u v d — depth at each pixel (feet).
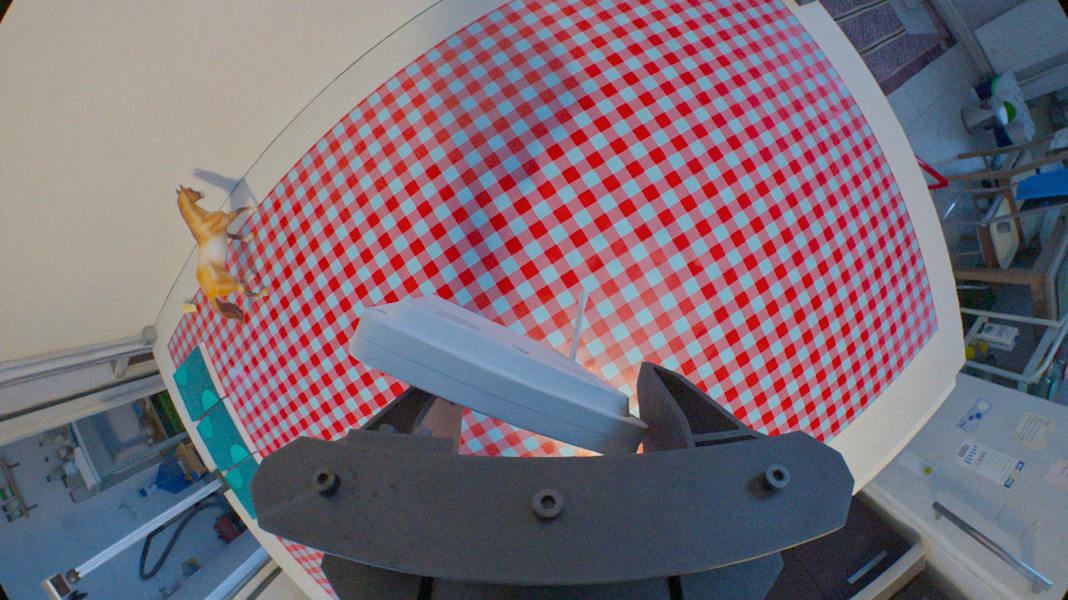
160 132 0.805
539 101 1.303
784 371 1.319
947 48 2.707
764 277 1.289
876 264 1.206
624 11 1.210
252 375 1.607
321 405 1.564
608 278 1.358
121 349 1.402
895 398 1.256
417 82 1.339
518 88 1.304
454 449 0.195
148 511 3.732
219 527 5.005
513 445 1.475
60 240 0.605
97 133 0.525
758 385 1.339
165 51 0.558
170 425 5.349
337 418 1.561
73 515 2.036
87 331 1.057
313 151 1.422
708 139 1.250
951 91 2.903
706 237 1.299
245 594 1.895
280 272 1.509
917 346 1.207
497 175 1.355
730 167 1.254
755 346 1.324
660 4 1.185
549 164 1.330
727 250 1.295
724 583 0.169
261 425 1.644
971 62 2.599
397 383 1.498
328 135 1.406
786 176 1.226
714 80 1.212
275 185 1.463
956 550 0.924
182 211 1.015
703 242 1.303
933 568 1.169
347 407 1.546
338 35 1.129
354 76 1.363
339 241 1.454
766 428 1.355
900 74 3.123
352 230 1.442
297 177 1.445
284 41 0.956
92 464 2.516
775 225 1.259
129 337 1.510
